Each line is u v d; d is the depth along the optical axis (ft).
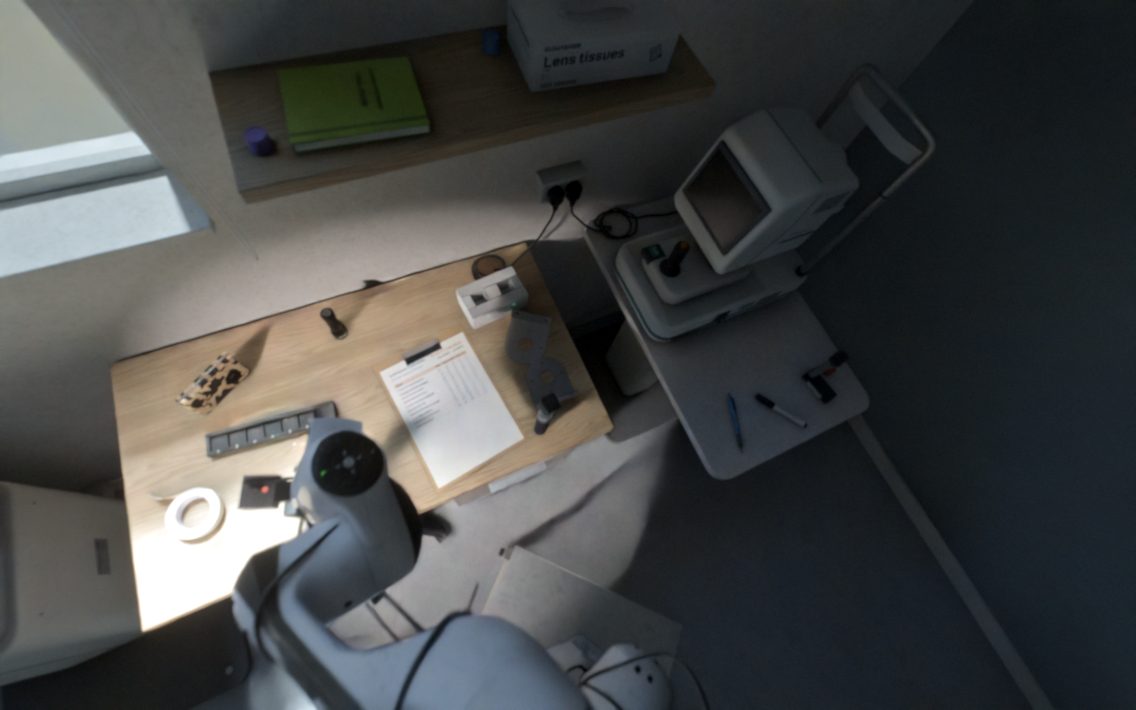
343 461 1.606
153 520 3.057
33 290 2.676
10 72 2.221
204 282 3.155
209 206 2.677
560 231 4.441
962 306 4.857
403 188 3.164
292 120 1.977
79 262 2.560
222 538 3.068
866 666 5.503
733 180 2.903
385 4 2.154
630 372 5.786
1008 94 3.986
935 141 2.755
